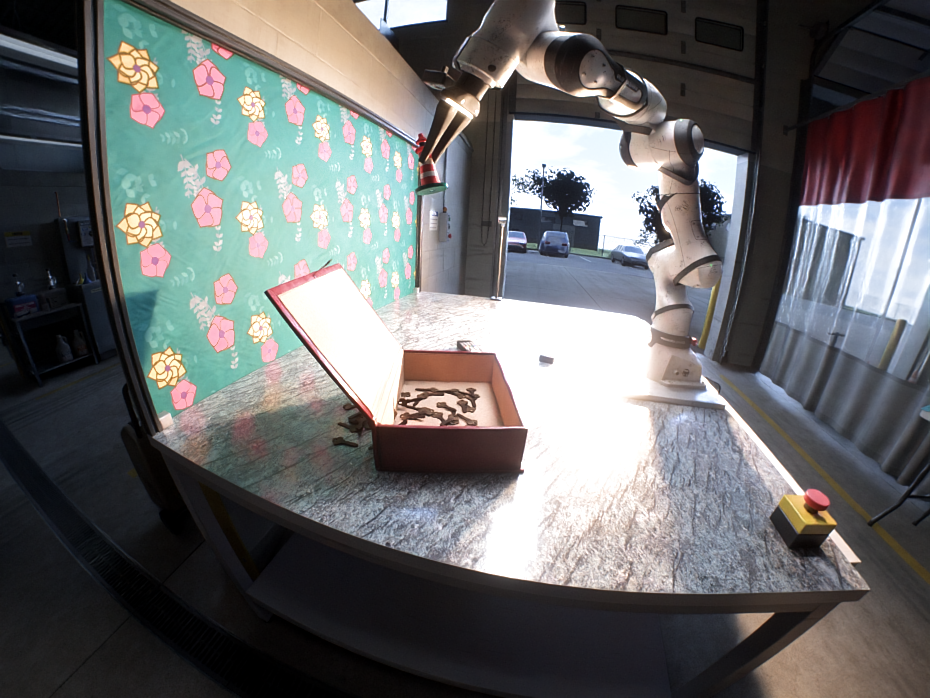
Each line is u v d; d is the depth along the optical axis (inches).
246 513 33.93
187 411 23.41
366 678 27.19
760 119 90.20
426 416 25.86
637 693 19.73
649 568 13.06
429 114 75.45
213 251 24.45
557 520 16.62
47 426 55.14
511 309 63.69
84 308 88.40
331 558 34.70
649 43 91.52
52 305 79.25
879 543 34.42
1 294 64.83
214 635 27.62
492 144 126.95
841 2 59.74
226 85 20.04
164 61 14.27
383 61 47.64
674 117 101.72
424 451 19.61
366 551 15.31
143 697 18.41
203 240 23.10
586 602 13.47
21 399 63.20
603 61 13.85
